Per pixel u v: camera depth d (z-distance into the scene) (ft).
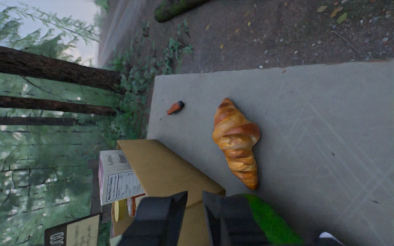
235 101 0.773
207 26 5.738
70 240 2.738
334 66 0.462
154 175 0.809
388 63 0.378
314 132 0.495
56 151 42.523
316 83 0.497
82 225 2.809
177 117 1.278
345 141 0.434
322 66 0.487
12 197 26.438
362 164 0.405
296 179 0.531
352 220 0.415
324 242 0.200
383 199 0.374
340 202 0.437
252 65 4.039
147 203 0.256
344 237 0.427
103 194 0.883
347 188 0.426
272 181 0.599
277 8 3.561
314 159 0.492
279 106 0.591
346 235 0.423
